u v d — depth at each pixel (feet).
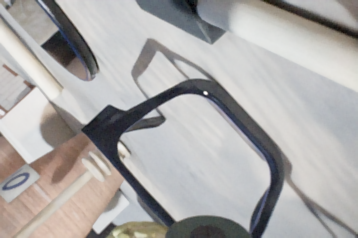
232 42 0.968
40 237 2.150
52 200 2.034
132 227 2.367
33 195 2.169
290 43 0.745
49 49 1.729
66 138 2.589
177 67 1.223
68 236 2.186
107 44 1.451
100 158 2.031
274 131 1.083
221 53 1.025
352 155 0.940
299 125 1.002
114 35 1.370
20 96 2.532
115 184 2.249
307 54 0.729
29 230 2.010
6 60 2.615
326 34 0.723
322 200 1.136
